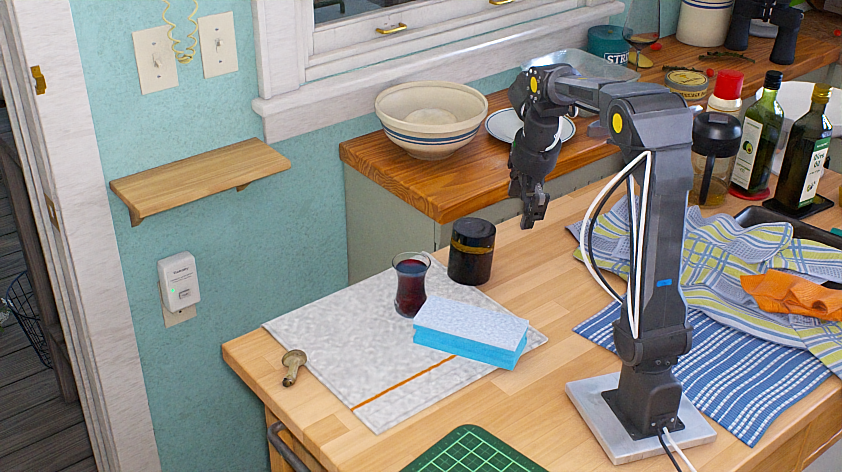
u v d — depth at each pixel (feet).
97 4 4.774
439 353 4.440
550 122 4.520
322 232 6.503
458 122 5.689
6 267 10.263
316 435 3.975
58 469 7.690
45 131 4.835
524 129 4.609
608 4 7.308
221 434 6.727
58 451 7.864
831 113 6.079
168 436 6.400
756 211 5.537
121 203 5.370
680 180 3.494
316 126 5.988
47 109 4.790
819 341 4.434
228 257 6.056
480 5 6.700
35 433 8.046
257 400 6.816
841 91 6.080
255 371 4.333
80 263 5.307
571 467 3.830
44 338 8.439
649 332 3.744
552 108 4.443
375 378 4.277
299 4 5.572
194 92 5.363
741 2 7.628
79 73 4.817
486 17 6.682
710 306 4.655
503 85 7.058
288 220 6.251
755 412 4.108
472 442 3.932
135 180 5.258
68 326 5.902
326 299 4.802
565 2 7.114
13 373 8.727
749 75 7.344
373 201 6.185
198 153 5.560
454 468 3.803
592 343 4.540
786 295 4.626
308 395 4.193
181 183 5.233
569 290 4.928
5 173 7.079
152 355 6.002
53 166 4.947
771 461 4.413
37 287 7.669
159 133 5.332
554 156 4.649
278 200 6.119
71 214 5.137
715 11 7.708
